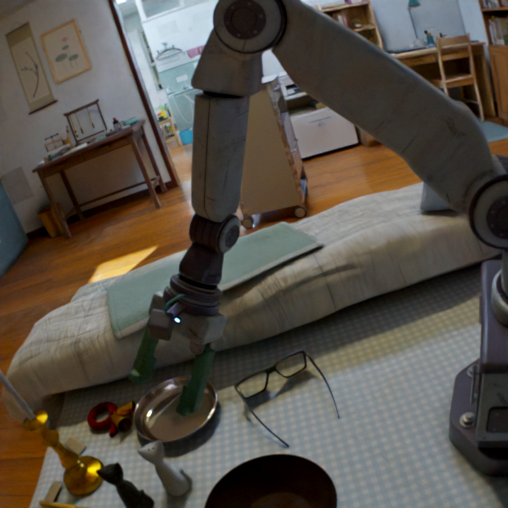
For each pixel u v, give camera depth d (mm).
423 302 830
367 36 3721
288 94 3560
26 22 3384
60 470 672
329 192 2951
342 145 3724
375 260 804
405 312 822
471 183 359
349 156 3550
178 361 848
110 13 3467
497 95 3141
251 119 2443
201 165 434
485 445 444
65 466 609
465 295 800
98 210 4304
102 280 1259
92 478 623
